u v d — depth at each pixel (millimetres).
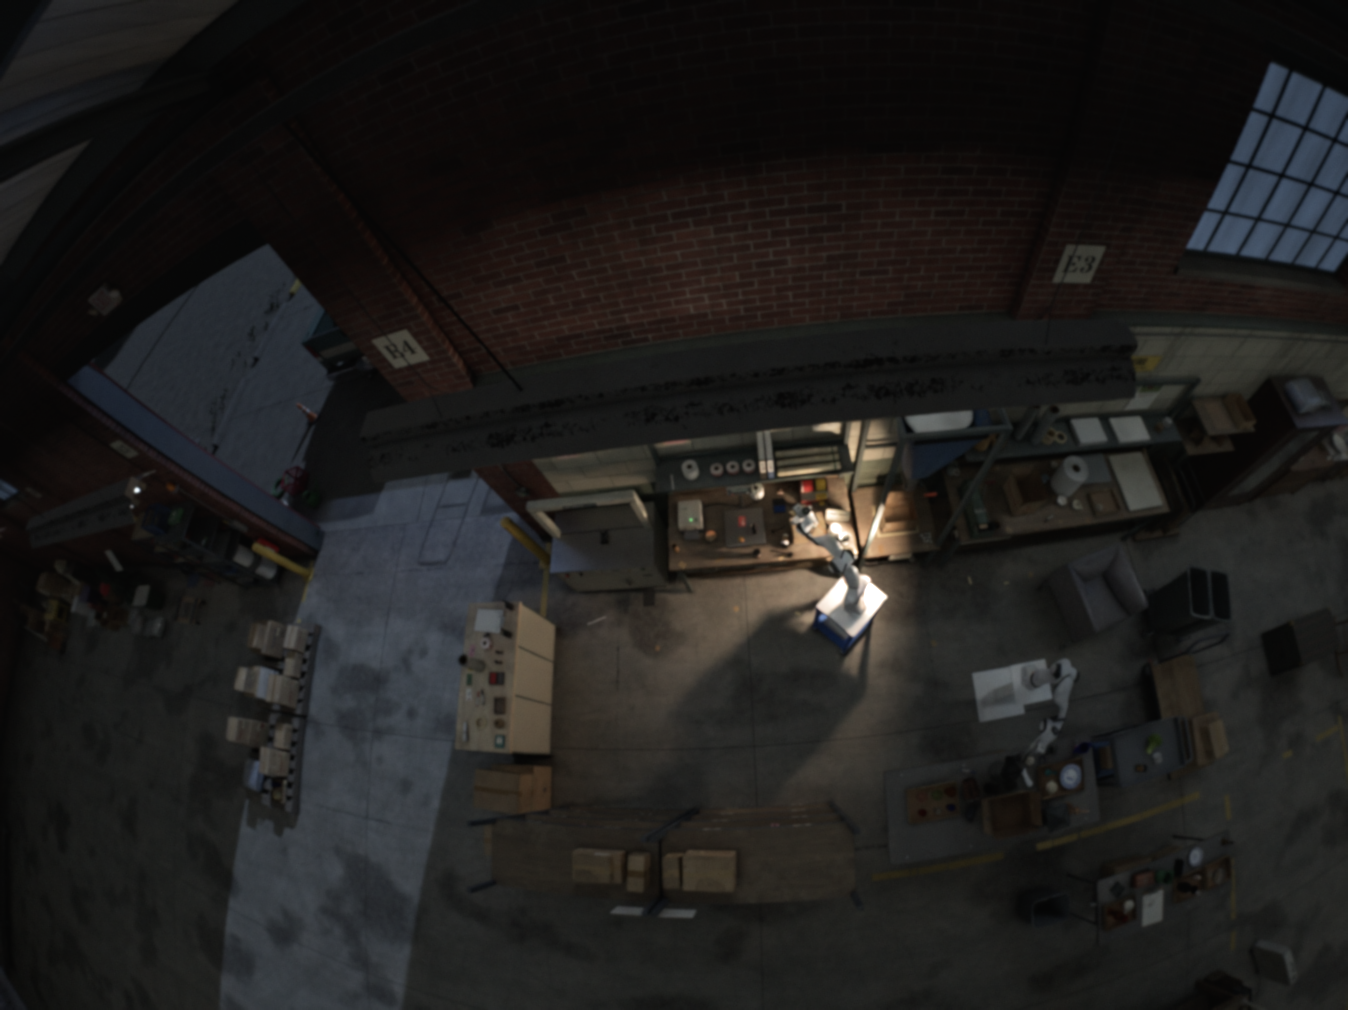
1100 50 1370
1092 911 3075
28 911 3831
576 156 2161
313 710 5376
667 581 5243
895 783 3515
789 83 1850
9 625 7315
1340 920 1782
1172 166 1826
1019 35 1473
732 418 1387
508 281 2824
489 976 3738
